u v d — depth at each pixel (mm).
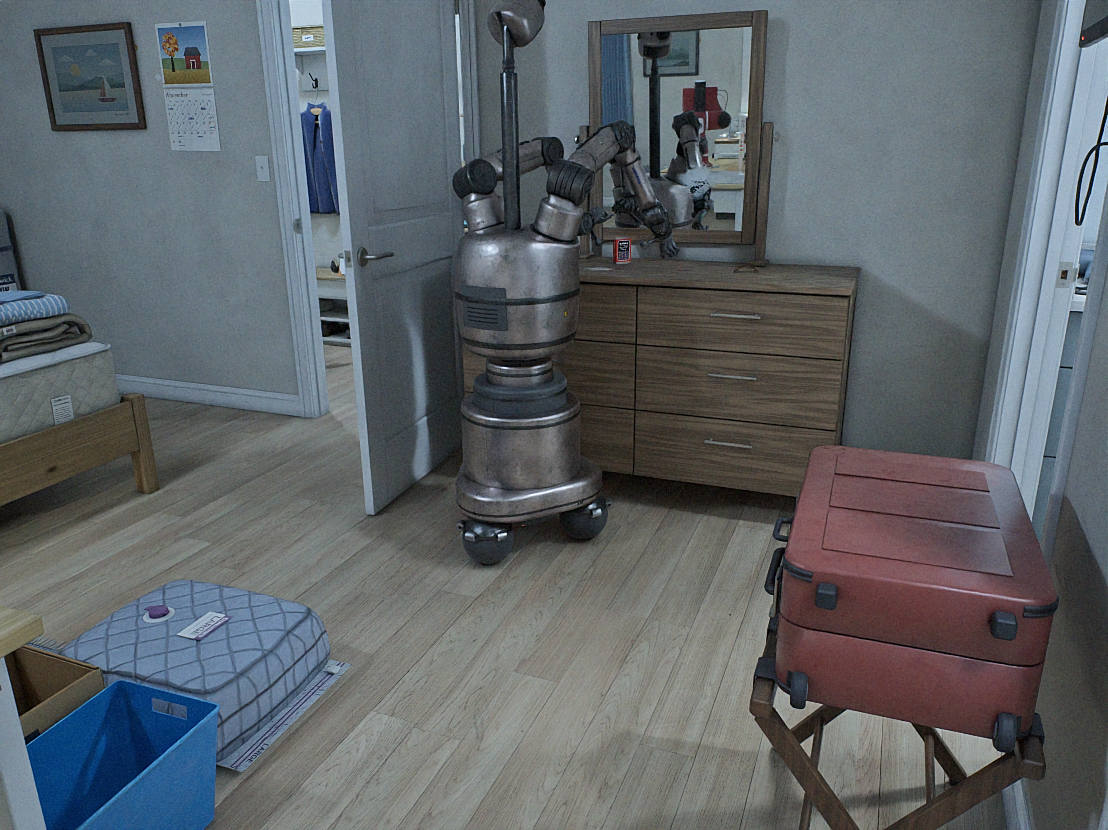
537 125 3367
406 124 3068
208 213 4108
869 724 1978
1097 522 1327
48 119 4313
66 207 4445
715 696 2084
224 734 1838
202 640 1974
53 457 2927
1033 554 1208
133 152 4170
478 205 2620
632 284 2891
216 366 4379
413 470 3362
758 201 3062
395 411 3184
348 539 2933
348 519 3088
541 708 2048
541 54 3278
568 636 2344
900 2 2787
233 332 4269
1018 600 1095
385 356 3078
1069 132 2212
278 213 3955
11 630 1045
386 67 2904
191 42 3855
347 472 3530
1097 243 1497
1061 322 2357
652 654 2257
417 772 1845
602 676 2167
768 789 1784
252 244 4064
